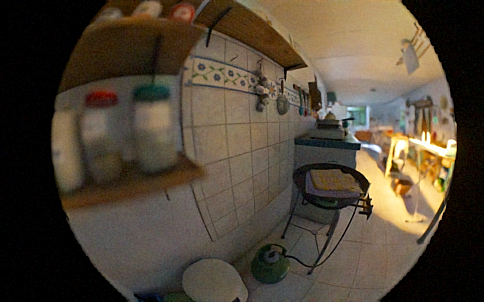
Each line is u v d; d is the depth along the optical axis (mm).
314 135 964
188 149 385
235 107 535
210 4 202
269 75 721
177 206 352
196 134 406
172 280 203
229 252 554
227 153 521
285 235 871
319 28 831
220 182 498
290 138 1004
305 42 1203
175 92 334
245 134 596
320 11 541
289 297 229
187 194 389
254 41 506
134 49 102
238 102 545
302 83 1268
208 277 231
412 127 1247
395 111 2968
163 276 179
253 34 441
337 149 804
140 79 223
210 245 452
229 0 200
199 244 403
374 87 2106
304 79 1344
